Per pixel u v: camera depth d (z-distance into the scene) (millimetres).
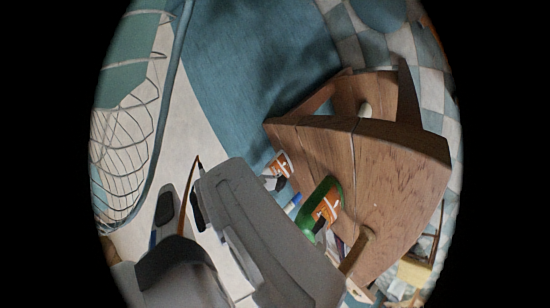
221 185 118
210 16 274
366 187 120
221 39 333
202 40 297
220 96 391
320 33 512
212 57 338
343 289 59
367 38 341
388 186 81
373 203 115
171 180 346
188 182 87
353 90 432
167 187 71
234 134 445
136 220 223
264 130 495
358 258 127
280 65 464
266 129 453
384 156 77
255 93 447
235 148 457
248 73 417
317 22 487
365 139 95
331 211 173
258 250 83
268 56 433
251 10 342
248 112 452
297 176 405
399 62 195
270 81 462
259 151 504
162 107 55
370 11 200
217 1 258
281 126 298
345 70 546
